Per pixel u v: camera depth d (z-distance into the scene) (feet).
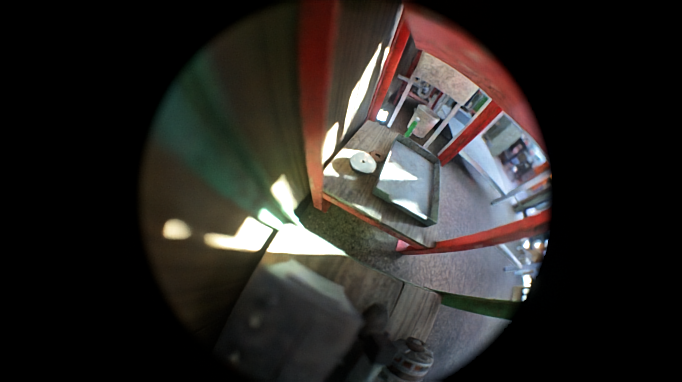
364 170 1.463
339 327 0.384
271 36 0.216
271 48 0.259
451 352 1.004
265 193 0.644
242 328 0.299
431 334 1.271
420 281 1.742
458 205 2.663
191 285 0.335
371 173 1.606
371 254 1.855
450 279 1.796
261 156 0.613
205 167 0.272
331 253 1.126
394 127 3.549
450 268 1.901
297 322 0.378
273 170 0.782
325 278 0.996
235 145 0.264
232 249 0.668
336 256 1.121
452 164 3.425
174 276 0.233
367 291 1.014
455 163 3.516
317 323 0.380
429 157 1.925
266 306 0.334
